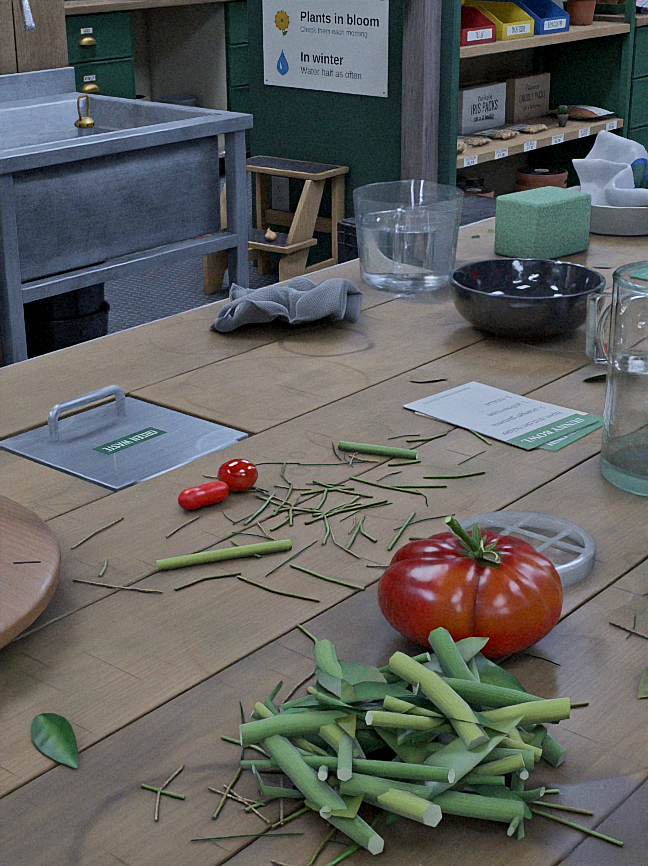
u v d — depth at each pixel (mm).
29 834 726
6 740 807
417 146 4644
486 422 1274
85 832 728
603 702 842
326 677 808
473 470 1177
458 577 861
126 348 1492
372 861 705
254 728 757
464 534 878
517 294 1602
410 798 702
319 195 4885
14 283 2774
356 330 1549
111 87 6360
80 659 891
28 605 884
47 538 973
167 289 5107
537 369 1422
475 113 5243
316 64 4930
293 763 741
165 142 2976
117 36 6319
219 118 3106
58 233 2882
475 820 736
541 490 1137
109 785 766
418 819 696
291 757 744
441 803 712
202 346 1498
